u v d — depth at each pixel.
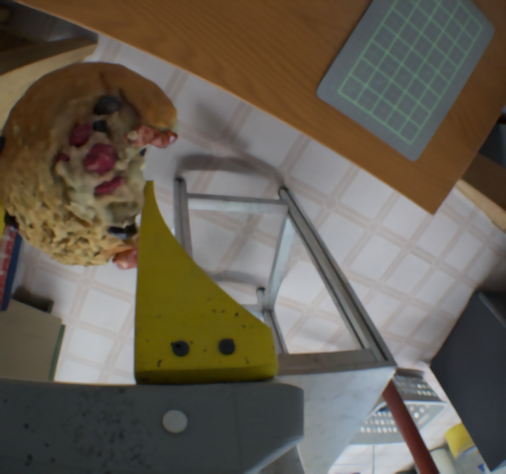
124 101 0.122
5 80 0.414
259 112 1.176
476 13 0.391
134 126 0.122
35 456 0.066
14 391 0.075
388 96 0.438
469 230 1.595
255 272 1.483
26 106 0.115
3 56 0.455
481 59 0.431
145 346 0.097
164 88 1.085
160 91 0.134
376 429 2.049
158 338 0.099
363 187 1.380
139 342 0.098
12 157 0.115
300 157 1.278
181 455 0.074
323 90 0.423
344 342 1.796
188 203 1.137
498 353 1.562
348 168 1.330
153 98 0.129
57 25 0.913
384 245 1.536
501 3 0.389
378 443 1.963
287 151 1.260
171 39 0.369
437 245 1.597
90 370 1.609
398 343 1.896
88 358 1.569
